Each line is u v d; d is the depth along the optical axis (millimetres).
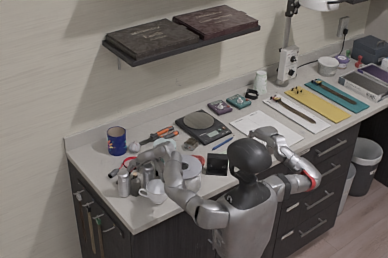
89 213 2028
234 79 2586
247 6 2424
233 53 2518
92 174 2010
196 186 1920
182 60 2327
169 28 2047
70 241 2418
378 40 2969
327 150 2334
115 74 2126
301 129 2331
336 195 2723
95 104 2133
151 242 1885
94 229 2168
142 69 2205
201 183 1984
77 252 2485
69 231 2383
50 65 1911
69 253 2453
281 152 1826
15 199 2096
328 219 2809
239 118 2377
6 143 1945
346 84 2679
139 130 2286
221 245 1639
